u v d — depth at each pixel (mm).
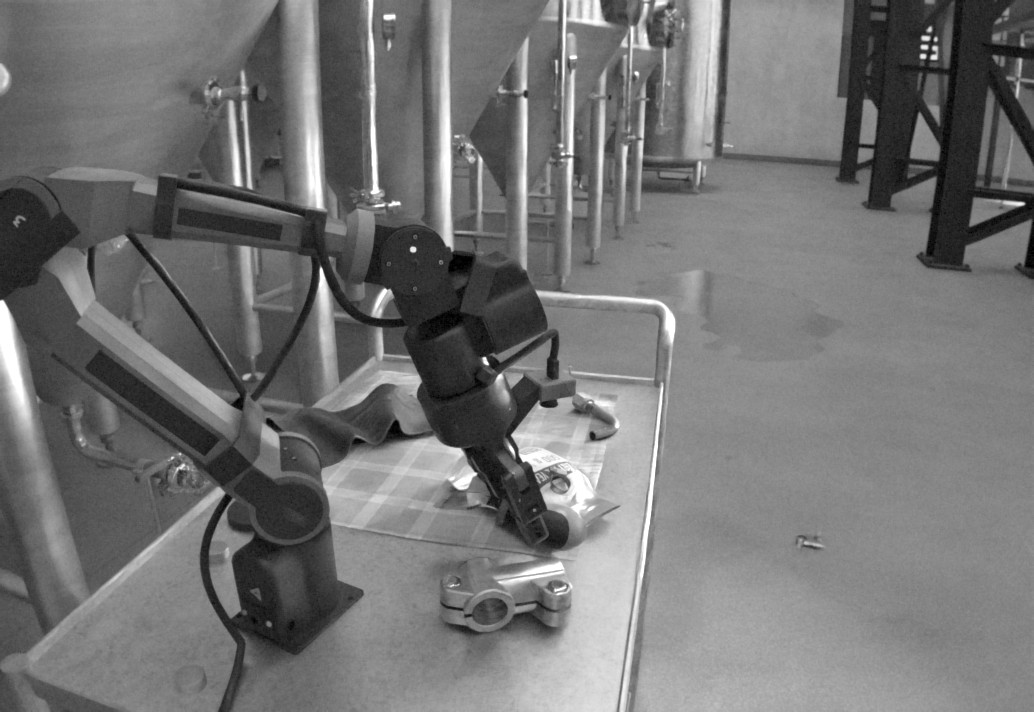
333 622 600
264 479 529
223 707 491
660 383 1105
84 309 474
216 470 515
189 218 472
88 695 484
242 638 551
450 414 575
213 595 548
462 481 810
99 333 474
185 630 578
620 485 832
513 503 592
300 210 494
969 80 5419
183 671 519
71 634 558
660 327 1101
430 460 882
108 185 437
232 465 517
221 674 533
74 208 428
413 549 708
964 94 5468
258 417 572
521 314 569
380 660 559
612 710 512
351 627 596
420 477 842
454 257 583
